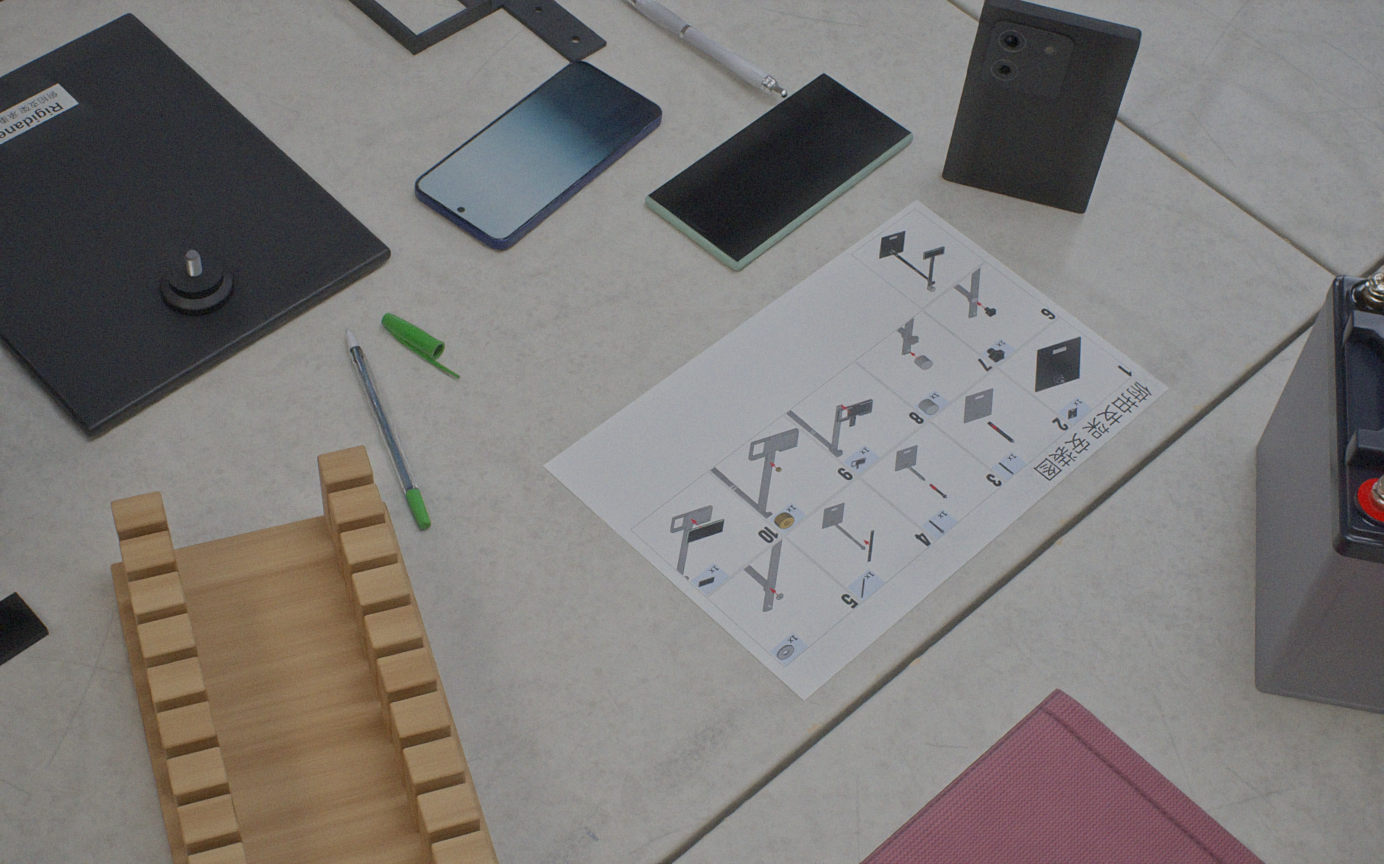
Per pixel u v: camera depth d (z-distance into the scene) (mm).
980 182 1212
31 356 1072
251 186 1158
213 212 1144
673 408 1097
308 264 1126
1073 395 1123
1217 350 1153
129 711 961
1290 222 1220
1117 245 1197
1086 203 1203
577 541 1040
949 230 1193
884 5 1312
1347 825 973
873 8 1309
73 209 1138
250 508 1037
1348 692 1004
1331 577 930
